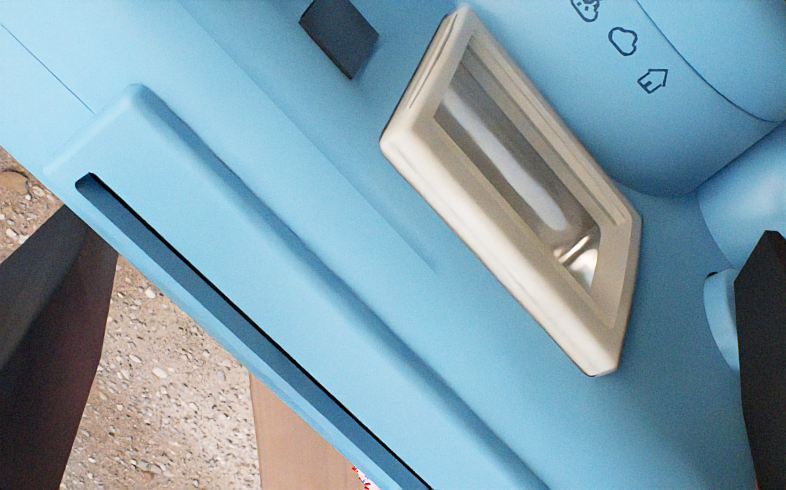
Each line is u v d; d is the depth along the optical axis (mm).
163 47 78
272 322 91
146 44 78
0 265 95
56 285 93
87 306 103
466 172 88
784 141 128
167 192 84
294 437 319
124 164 83
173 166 81
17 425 90
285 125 81
